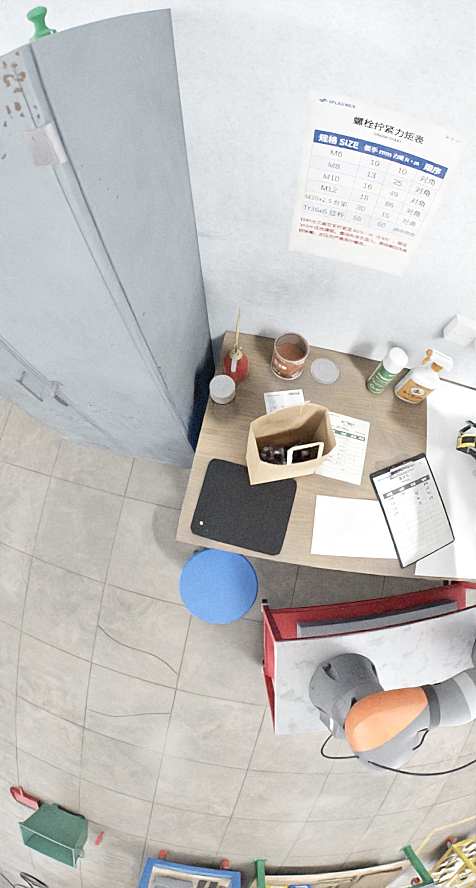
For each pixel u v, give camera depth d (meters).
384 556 0.922
